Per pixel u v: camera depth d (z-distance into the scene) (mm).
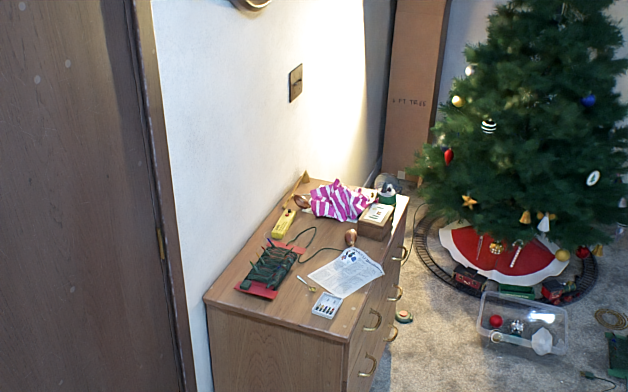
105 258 1236
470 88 2739
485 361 2438
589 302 2765
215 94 1554
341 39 2531
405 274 2928
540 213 2724
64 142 1053
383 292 2030
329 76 2472
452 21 3489
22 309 1035
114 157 1198
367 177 3606
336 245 1933
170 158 1403
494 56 2633
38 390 1116
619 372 2367
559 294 2702
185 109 1424
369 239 1965
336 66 2539
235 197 1803
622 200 2620
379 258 1875
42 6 945
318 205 2065
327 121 2571
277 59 1905
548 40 2329
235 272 1803
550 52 2348
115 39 1130
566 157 2514
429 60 3340
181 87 1388
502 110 2482
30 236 1019
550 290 2664
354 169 3235
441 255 3068
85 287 1191
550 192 2515
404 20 3283
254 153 1876
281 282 1765
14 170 956
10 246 980
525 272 2941
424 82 3412
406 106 3524
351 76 2802
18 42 914
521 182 2607
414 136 3598
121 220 1264
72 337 1183
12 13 893
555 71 2432
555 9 2308
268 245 1884
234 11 1564
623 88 3327
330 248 1905
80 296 1181
